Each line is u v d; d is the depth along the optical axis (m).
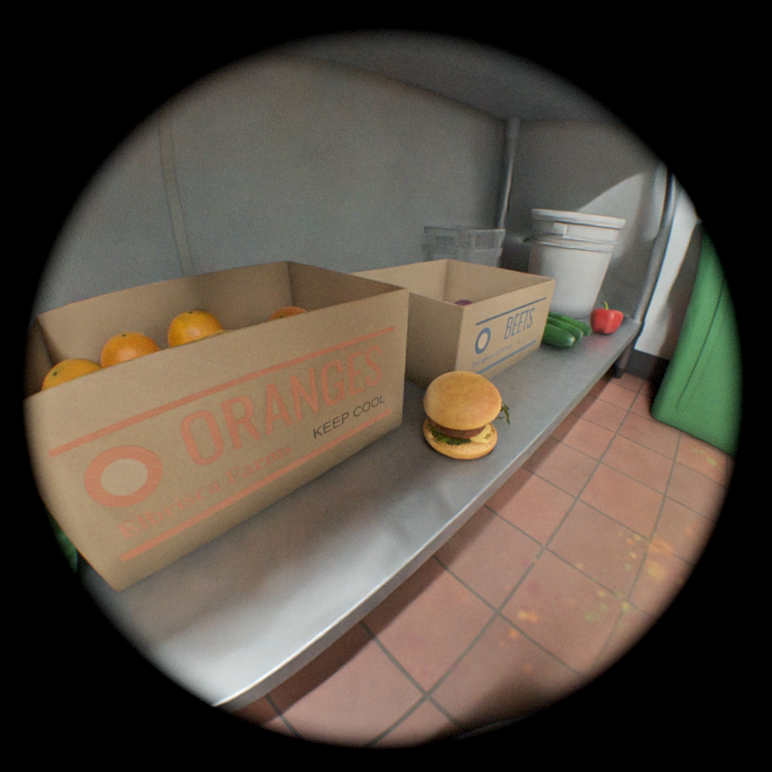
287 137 0.639
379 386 0.401
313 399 0.329
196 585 0.262
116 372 0.193
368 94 0.710
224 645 0.220
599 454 0.733
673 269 0.887
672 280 0.901
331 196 0.770
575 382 0.596
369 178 0.820
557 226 0.818
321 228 0.789
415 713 0.325
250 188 0.637
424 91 0.808
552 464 0.707
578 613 0.424
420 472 0.392
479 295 0.799
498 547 0.531
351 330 0.331
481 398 0.391
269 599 0.257
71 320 0.352
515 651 0.386
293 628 0.237
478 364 0.544
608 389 1.005
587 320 0.939
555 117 0.911
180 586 0.259
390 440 0.444
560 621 0.417
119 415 0.204
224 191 0.605
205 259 0.637
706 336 0.676
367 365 0.369
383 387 0.408
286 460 0.336
